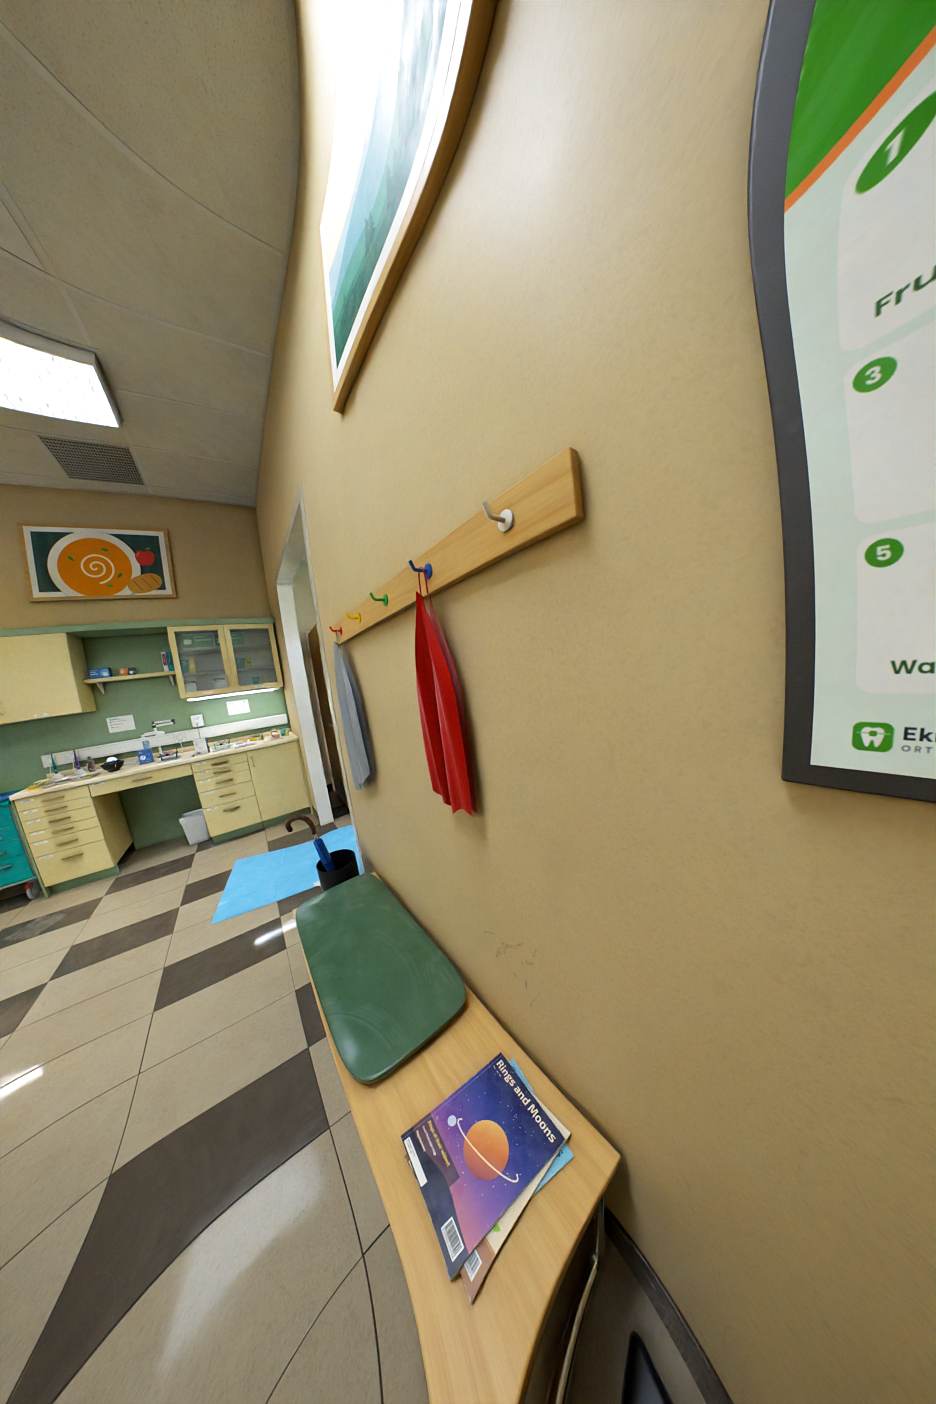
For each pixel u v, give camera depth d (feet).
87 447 6.454
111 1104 2.775
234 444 7.644
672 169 0.730
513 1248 1.296
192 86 2.631
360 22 1.569
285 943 5.175
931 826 0.629
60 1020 3.672
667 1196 1.405
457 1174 1.570
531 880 1.913
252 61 2.560
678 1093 1.287
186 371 5.365
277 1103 2.868
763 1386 1.168
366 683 3.726
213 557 10.076
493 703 1.909
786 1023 0.920
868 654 0.656
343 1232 1.976
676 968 1.233
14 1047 3.316
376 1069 2.165
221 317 4.555
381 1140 1.789
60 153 2.873
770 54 0.570
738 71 0.626
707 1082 1.168
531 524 1.372
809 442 0.655
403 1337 1.595
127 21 2.457
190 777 9.944
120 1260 1.919
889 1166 0.739
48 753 7.710
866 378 0.552
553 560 1.390
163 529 9.078
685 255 0.760
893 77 0.486
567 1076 1.958
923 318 0.484
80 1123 2.619
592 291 0.989
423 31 1.217
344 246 2.237
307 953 3.340
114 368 4.902
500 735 1.910
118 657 8.670
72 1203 2.165
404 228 1.590
